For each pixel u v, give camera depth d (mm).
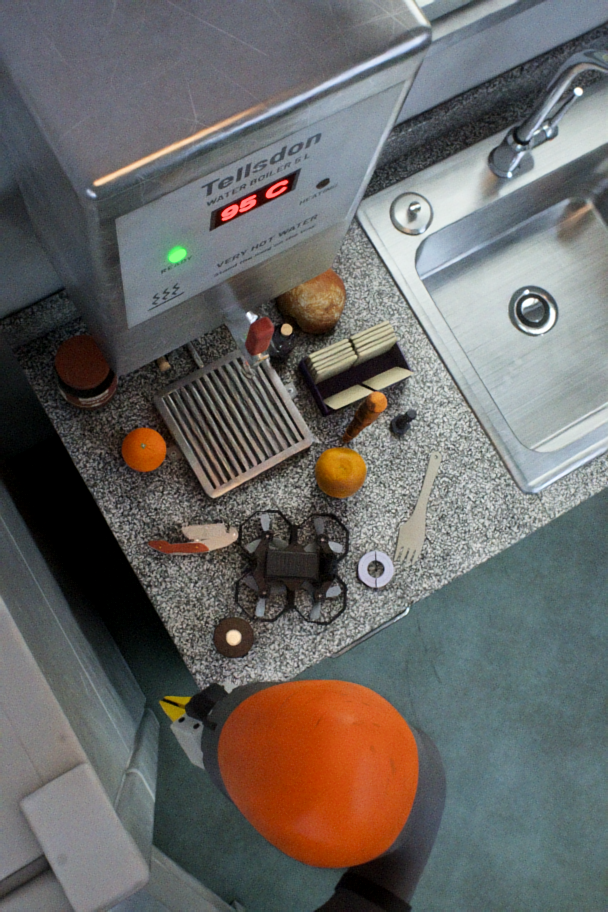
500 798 2254
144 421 1395
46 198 811
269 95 668
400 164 1518
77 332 1406
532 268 1702
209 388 1391
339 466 1337
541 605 2348
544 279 1701
